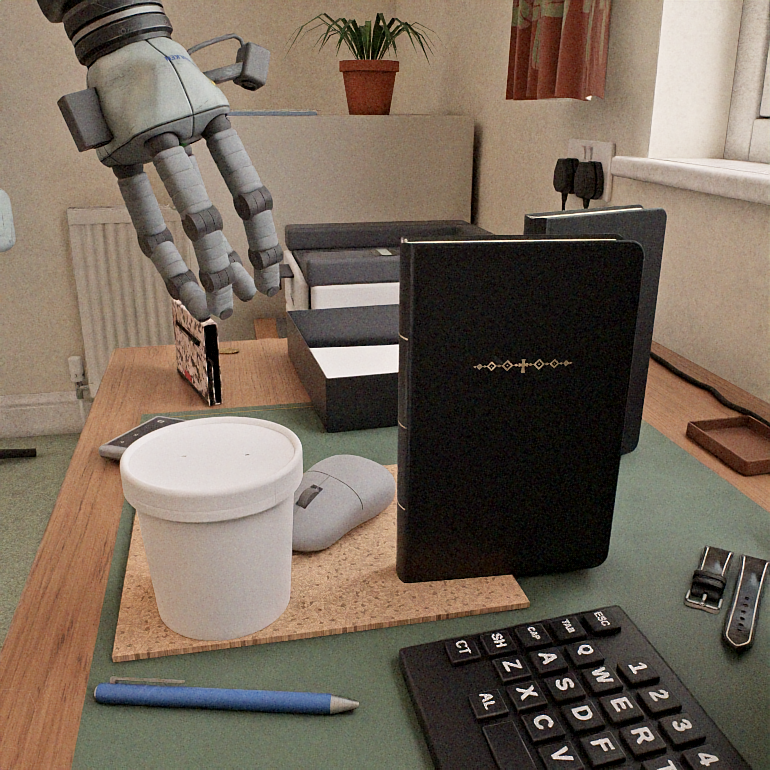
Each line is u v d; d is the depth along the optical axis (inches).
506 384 17.59
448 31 72.28
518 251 16.54
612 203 44.70
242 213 18.18
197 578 16.22
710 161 38.64
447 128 64.16
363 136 62.90
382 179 64.45
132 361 35.90
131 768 13.77
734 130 40.48
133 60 16.74
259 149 61.47
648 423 29.20
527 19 43.91
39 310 94.78
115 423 28.94
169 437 17.97
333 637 17.37
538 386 17.73
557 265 16.78
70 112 16.82
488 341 17.16
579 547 19.47
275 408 30.43
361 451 26.73
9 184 89.13
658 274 24.71
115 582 19.26
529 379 17.63
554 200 52.39
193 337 30.94
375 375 27.90
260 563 16.60
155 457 16.95
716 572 19.31
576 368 17.71
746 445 27.16
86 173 90.62
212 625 16.75
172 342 96.34
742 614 17.96
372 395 28.14
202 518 15.37
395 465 25.35
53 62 85.79
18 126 87.24
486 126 64.24
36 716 14.93
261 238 18.40
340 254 46.34
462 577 19.27
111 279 92.09
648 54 39.71
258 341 39.01
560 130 50.64
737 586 18.80
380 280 46.20
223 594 16.44
